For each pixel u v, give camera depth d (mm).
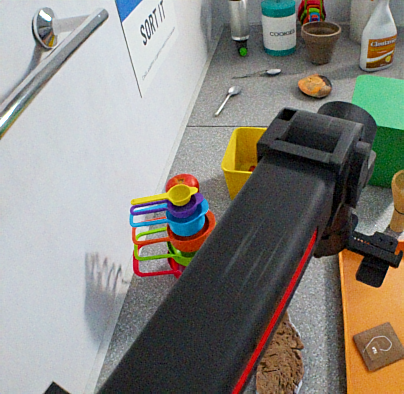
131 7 623
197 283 195
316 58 1063
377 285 400
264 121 918
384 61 1004
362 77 732
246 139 779
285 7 1030
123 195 650
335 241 376
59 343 469
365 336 525
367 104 667
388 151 658
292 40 1110
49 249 449
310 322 564
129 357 171
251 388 508
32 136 408
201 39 1097
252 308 182
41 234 433
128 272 668
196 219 537
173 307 187
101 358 564
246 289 189
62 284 477
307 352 532
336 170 239
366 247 403
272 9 1034
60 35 430
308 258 236
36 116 412
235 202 232
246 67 1113
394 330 529
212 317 181
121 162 636
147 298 631
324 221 251
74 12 465
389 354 500
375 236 411
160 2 753
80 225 518
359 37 1135
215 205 754
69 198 489
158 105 789
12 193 381
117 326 602
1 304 366
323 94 942
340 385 491
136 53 660
